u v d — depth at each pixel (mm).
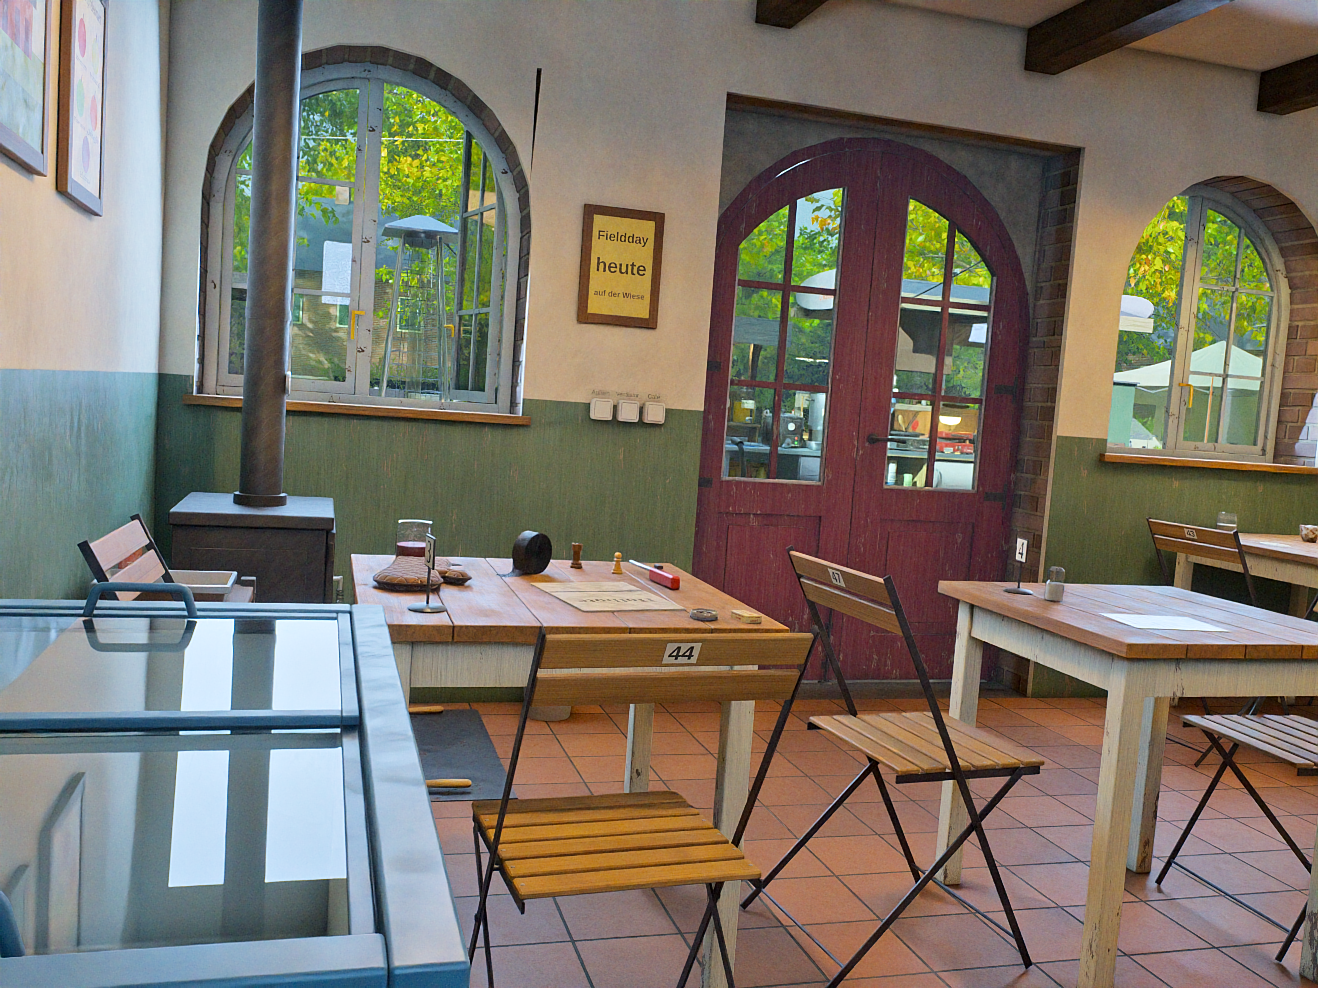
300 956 598
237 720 1020
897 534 4876
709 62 4161
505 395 4342
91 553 1914
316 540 3166
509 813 1888
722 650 1571
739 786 2112
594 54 4040
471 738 3710
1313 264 5154
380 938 624
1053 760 3941
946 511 4923
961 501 4938
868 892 2741
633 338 4184
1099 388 4772
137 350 3309
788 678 1641
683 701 1606
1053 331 4792
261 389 3265
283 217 3245
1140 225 4749
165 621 1420
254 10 3716
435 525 4046
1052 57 4348
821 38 4273
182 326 3750
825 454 4743
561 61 4010
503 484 4100
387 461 3977
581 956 2328
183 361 3761
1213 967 2478
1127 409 17725
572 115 4040
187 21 3663
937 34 4404
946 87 4437
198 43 3679
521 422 4063
